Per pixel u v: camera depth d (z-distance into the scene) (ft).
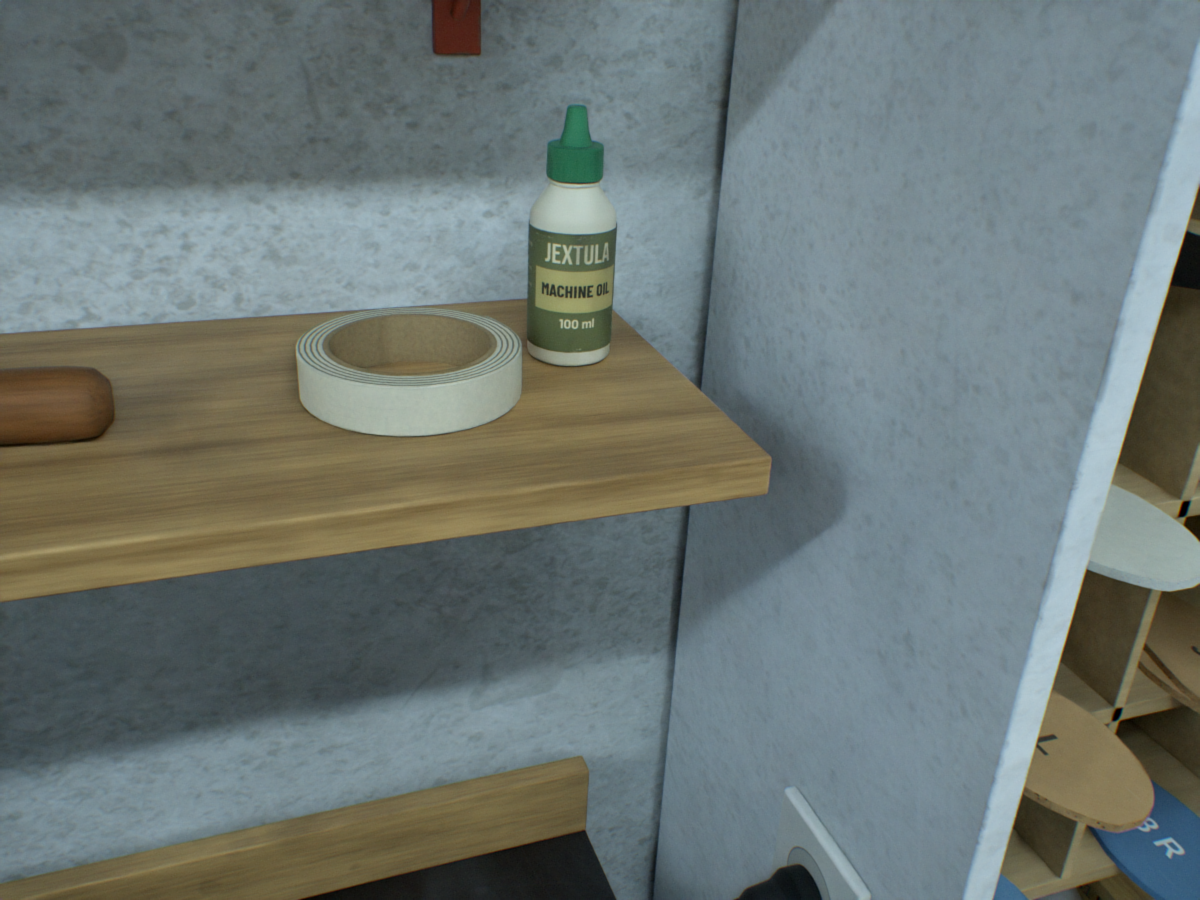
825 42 1.755
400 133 1.965
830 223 1.798
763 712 2.241
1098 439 1.324
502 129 2.024
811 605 2.001
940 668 1.650
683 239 2.251
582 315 1.813
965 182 1.475
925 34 1.520
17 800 2.292
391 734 2.553
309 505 1.398
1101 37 1.235
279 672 2.374
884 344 1.692
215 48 1.806
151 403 1.650
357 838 2.500
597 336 1.846
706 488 1.570
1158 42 1.166
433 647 2.485
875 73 1.638
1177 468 1.917
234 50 1.817
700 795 2.617
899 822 1.807
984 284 1.461
